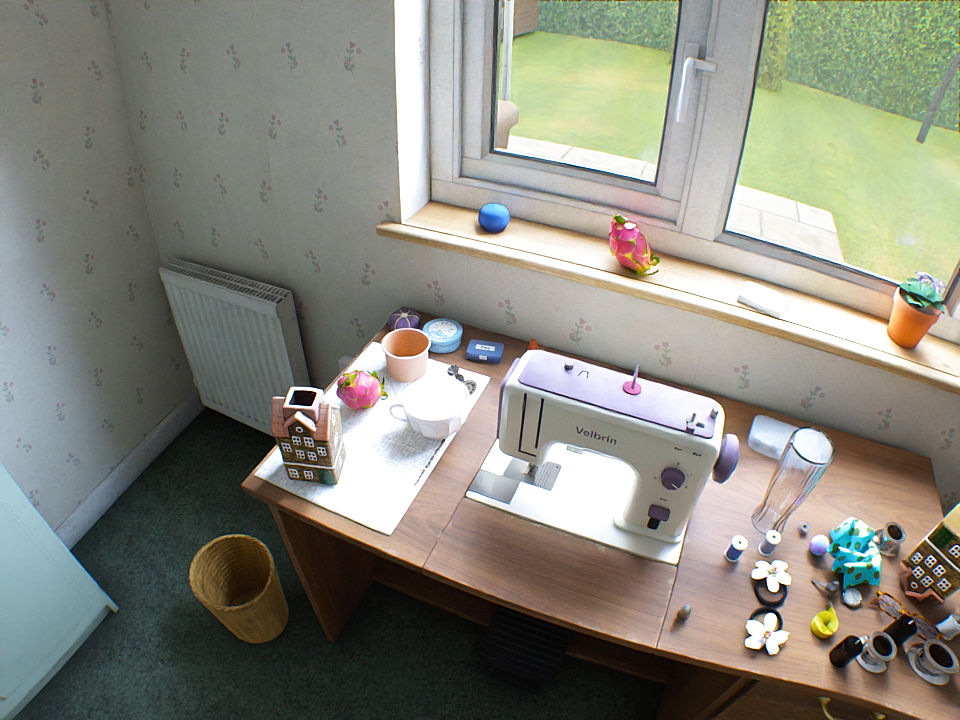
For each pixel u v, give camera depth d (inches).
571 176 48.59
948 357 38.12
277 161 52.13
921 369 36.84
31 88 44.47
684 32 37.54
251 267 62.38
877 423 42.07
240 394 71.48
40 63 44.45
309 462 37.44
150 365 72.15
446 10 42.77
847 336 39.80
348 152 48.50
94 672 50.31
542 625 54.85
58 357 56.92
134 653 52.91
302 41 43.47
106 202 58.12
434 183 53.28
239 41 45.56
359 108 45.47
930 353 38.47
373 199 50.43
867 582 31.28
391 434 42.66
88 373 61.92
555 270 45.73
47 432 57.11
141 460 73.16
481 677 55.10
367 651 56.91
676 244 47.19
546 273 46.26
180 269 63.82
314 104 46.84
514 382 33.82
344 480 39.18
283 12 42.33
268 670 53.96
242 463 76.47
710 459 30.66
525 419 34.56
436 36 44.52
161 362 74.06
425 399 43.82
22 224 48.14
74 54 47.32
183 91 51.42
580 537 36.29
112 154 56.67
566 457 41.26
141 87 53.27
